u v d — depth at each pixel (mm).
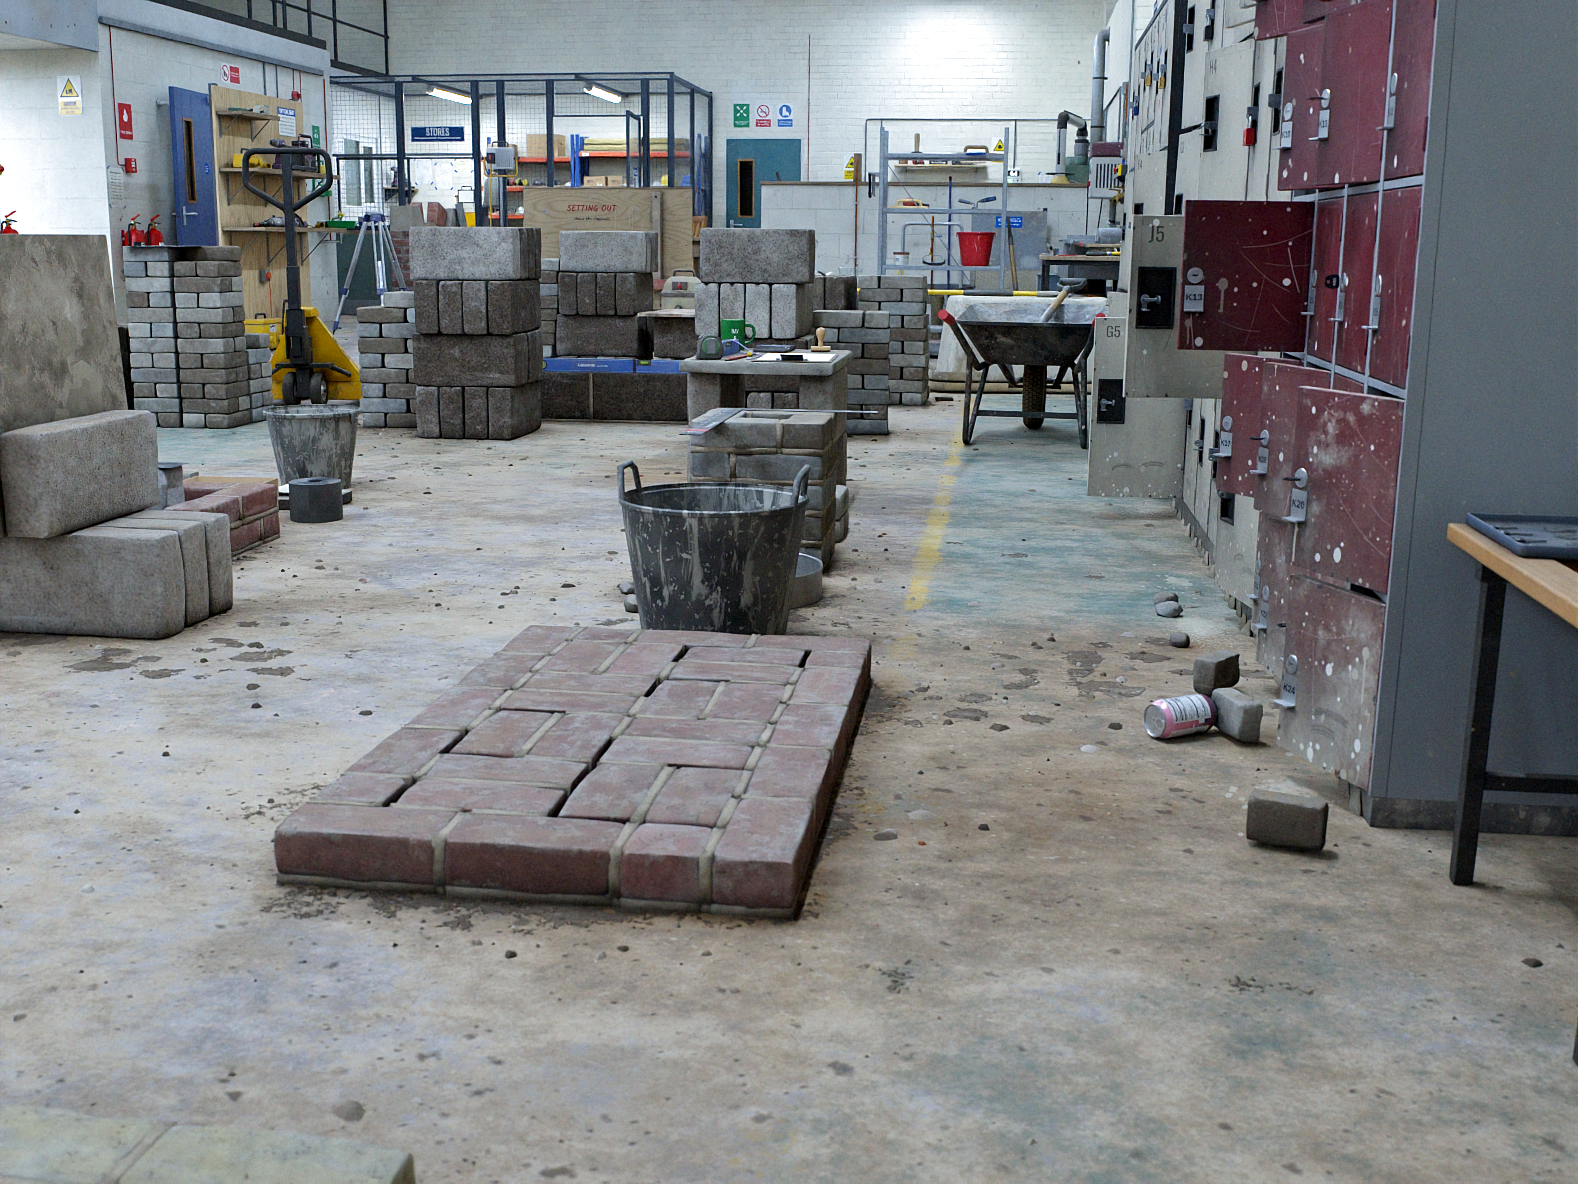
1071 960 1800
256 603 3529
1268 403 2794
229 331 6755
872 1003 1694
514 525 4531
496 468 5665
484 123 18970
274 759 2469
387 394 6835
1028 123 18104
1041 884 2016
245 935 1840
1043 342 6283
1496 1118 1468
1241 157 3622
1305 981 1749
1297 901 1966
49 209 11974
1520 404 2074
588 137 18825
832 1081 1534
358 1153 1269
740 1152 1411
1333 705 2294
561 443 6383
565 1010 1671
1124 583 3829
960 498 5091
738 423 3825
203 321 6695
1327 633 2298
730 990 1718
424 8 18778
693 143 17550
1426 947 1835
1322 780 2418
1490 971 1773
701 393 4658
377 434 6635
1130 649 3201
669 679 2695
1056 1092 1516
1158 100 5875
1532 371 2063
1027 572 3947
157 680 2903
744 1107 1486
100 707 2730
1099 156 13232
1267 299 2818
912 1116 1473
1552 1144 1423
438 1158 1394
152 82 12436
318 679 2923
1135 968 1781
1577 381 2057
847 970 1772
